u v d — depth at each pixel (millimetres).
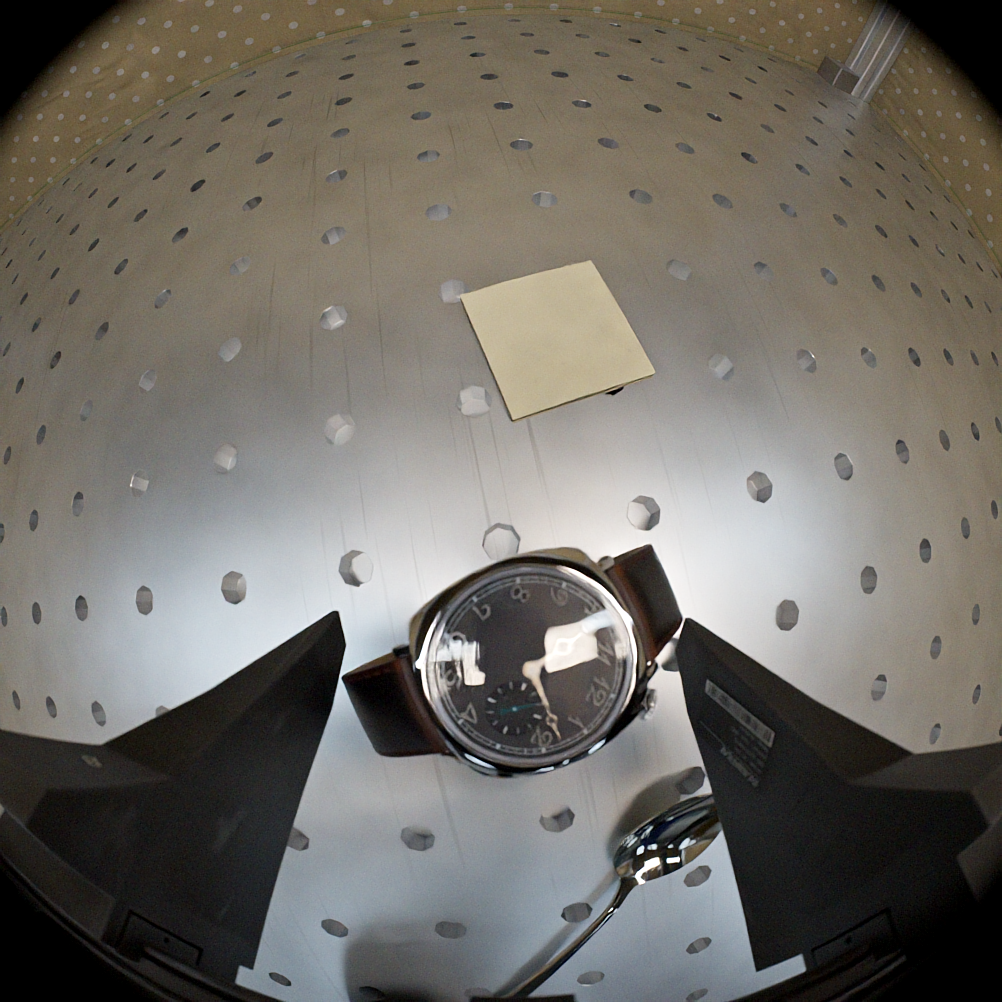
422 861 127
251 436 159
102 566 147
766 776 57
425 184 186
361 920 119
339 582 148
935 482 159
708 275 177
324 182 188
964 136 156
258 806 56
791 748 52
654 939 117
